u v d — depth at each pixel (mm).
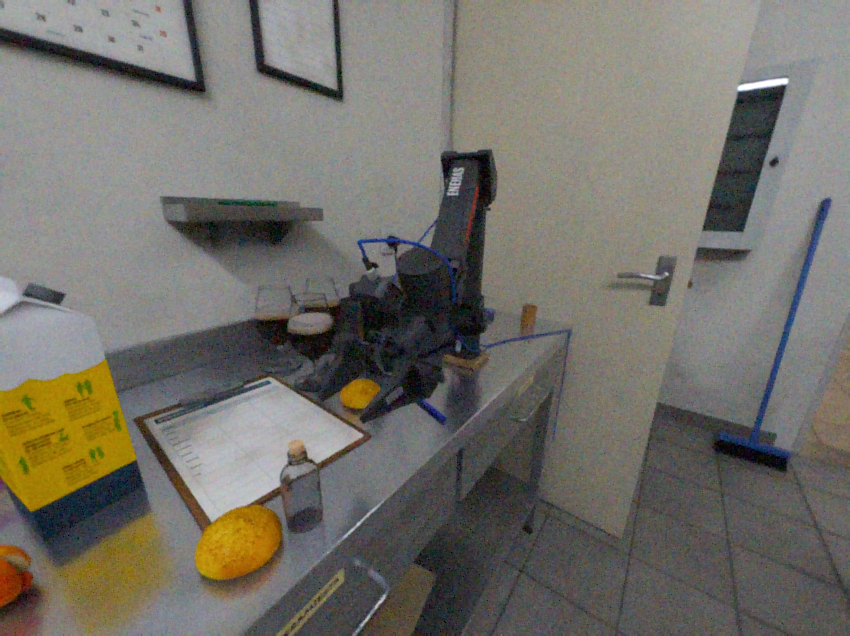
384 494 416
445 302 455
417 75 1145
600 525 1349
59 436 347
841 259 1558
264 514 350
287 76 787
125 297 643
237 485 420
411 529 502
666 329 1056
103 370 370
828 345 1649
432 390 400
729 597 1122
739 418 1923
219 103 703
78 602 297
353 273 1089
